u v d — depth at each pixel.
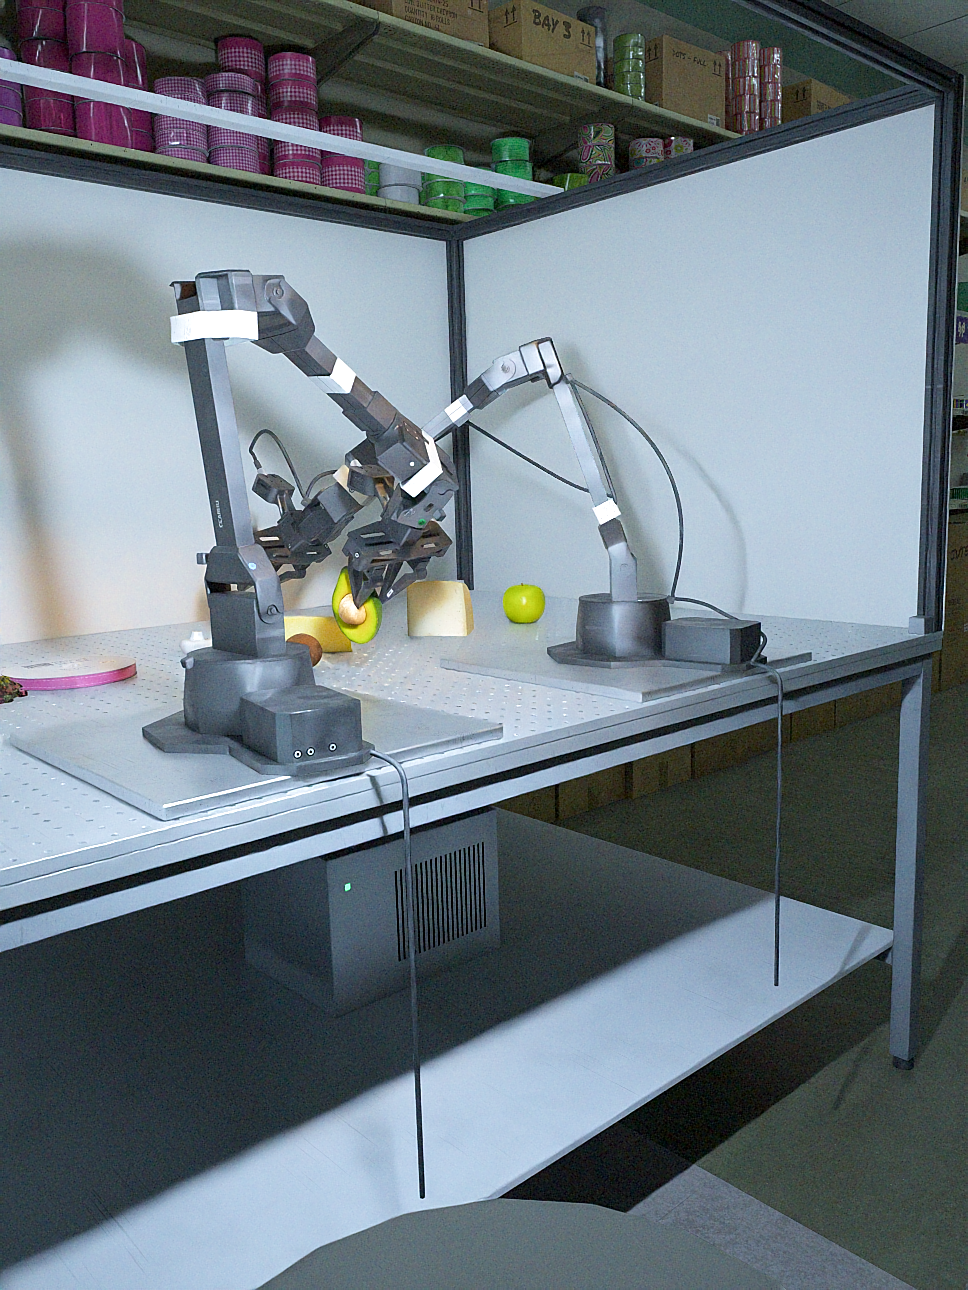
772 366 1.859
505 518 2.423
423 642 1.729
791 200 1.792
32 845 0.786
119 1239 1.116
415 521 1.238
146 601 2.018
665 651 1.381
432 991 1.640
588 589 2.257
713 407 1.962
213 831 0.847
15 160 1.759
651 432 2.077
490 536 2.470
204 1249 1.098
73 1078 1.426
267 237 2.115
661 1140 1.621
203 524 2.081
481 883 1.740
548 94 3.451
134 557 1.994
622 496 2.153
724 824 3.075
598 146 3.538
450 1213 0.112
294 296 1.014
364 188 2.917
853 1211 1.453
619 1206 1.477
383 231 2.299
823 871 2.691
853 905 2.476
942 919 2.385
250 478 2.141
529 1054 1.452
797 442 1.841
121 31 2.430
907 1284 1.320
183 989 1.671
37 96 2.457
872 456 1.741
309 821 0.908
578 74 3.474
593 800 3.252
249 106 2.648
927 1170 1.534
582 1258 0.105
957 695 4.721
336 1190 1.184
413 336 2.380
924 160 1.619
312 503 1.482
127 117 2.456
